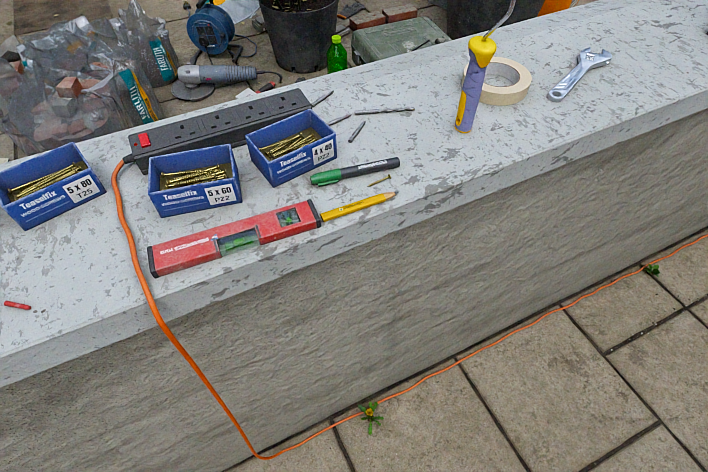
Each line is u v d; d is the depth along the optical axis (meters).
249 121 0.686
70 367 0.611
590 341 1.508
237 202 0.625
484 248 0.950
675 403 1.374
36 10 3.029
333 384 1.156
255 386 0.935
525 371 1.437
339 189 0.644
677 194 1.292
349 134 0.721
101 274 0.554
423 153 0.691
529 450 1.291
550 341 1.503
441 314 1.143
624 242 1.423
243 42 2.749
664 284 1.640
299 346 0.889
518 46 0.889
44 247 0.581
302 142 0.657
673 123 0.919
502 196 0.814
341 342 0.977
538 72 0.831
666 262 1.702
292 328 0.825
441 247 0.854
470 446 1.299
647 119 0.778
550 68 0.839
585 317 1.558
